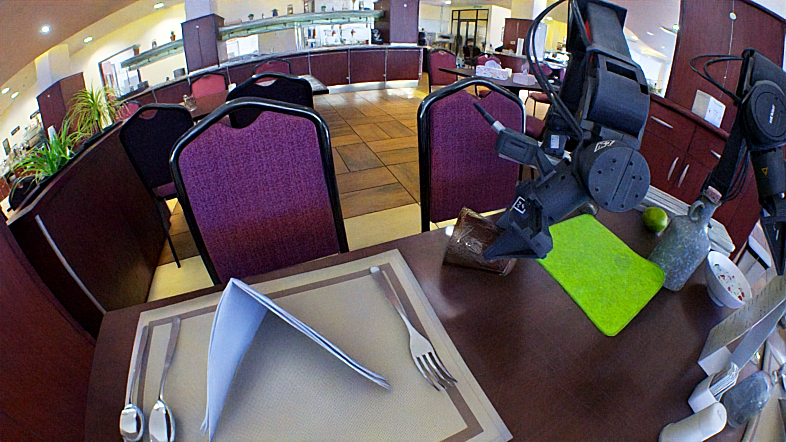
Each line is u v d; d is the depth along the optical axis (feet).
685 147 2.852
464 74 7.146
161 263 4.450
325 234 2.330
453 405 0.802
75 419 1.067
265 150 1.851
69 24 3.753
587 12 0.874
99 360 0.719
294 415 0.752
